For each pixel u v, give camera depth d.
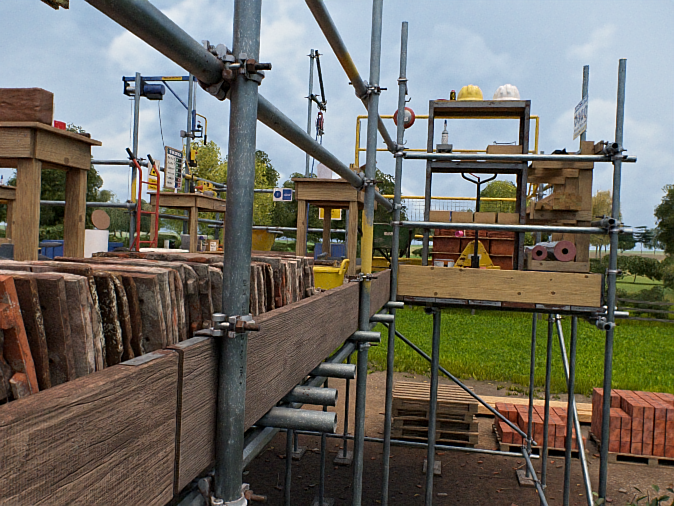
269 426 1.352
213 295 1.166
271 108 1.272
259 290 1.397
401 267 4.196
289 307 1.508
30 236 2.129
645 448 7.816
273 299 1.541
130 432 0.734
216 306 1.173
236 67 0.968
